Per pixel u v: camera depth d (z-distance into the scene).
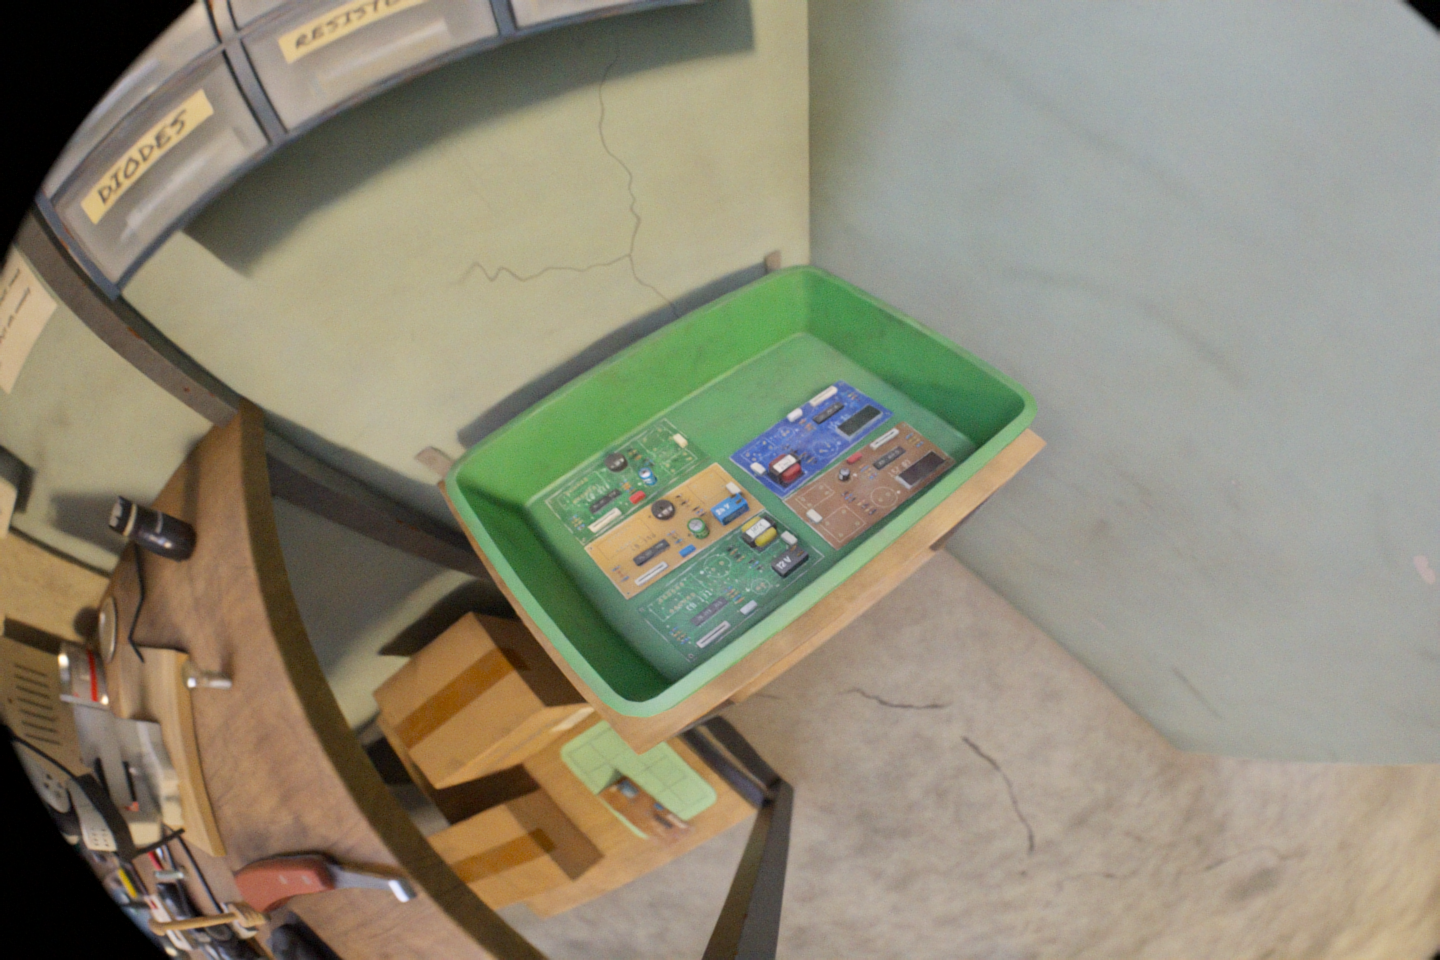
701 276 0.538
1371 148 0.085
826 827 0.793
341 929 0.080
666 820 0.647
